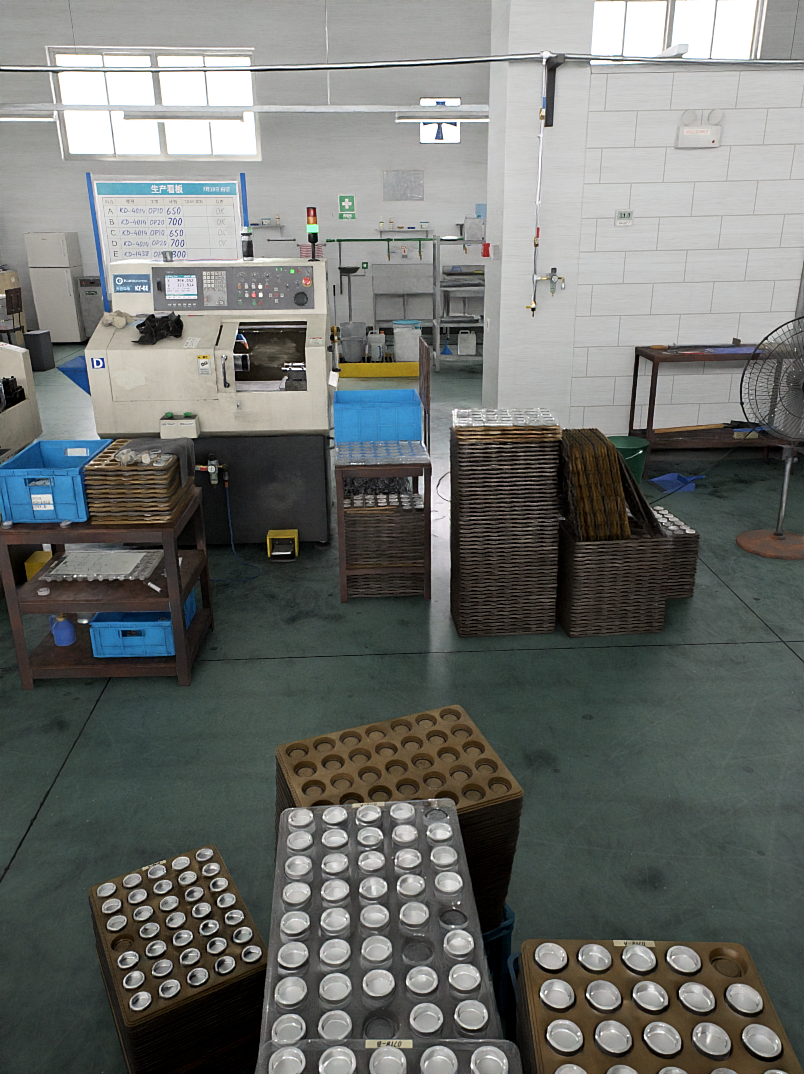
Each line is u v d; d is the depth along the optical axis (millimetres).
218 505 4444
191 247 7796
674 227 5558
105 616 3353
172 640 3230
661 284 5678
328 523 4613
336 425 3996
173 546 3048
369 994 1088
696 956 1098
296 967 1130
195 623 3526
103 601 3122
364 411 3990
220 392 4176
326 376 4164
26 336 9677
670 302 5722
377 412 3989
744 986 1057
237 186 7635
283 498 4449
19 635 3159
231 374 4149
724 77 5274
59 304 11597
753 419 6035
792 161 5461
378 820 1402
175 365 4106
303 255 12042
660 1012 1030
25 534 3019
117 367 4095
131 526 3041
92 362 4081
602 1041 1002
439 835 1374
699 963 1088
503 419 3373
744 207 5540
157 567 3394
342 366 9311
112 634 3225
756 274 5690
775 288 5728
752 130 5386
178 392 4151
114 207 7650
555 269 5498
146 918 1857
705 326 5790
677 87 5278
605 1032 1012
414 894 1243
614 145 5370
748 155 5434
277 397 4184
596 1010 1034
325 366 4144
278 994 1098
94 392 4131
